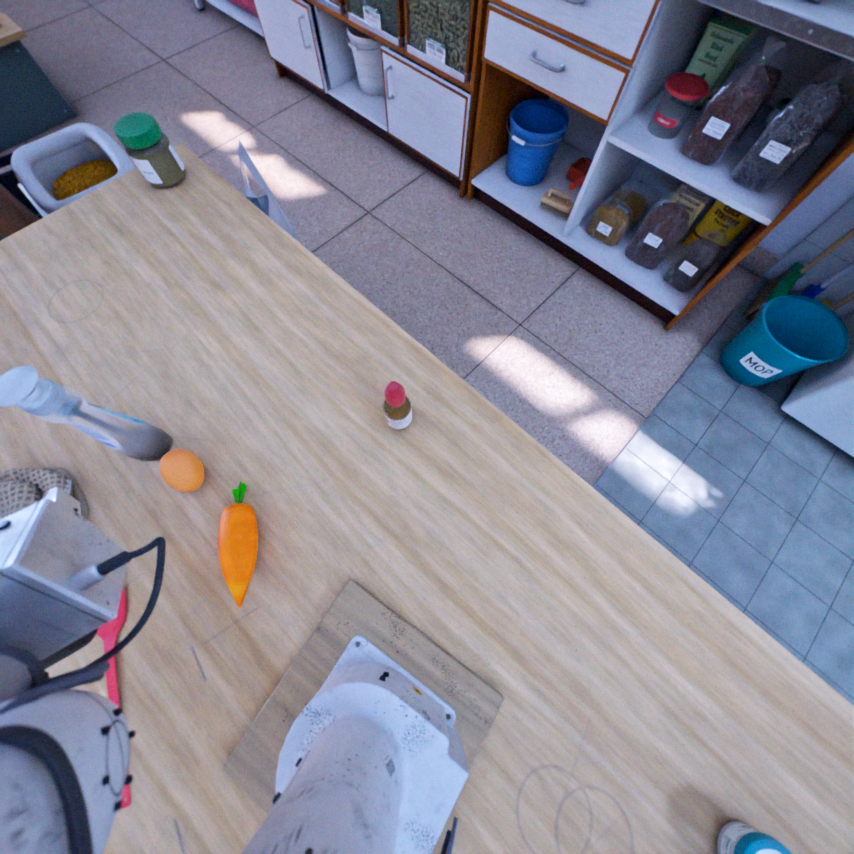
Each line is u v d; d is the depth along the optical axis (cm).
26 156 108.3
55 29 246.4
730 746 35.8
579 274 167.7
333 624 38.7
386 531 43.3
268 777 34.1
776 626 115.0
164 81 224.1
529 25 115.9
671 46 113.8
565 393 145.5
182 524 43.6
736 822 33.4
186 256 59.1
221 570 41.8
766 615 116.1
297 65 203.5
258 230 61.1
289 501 44.6
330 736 26.1
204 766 35.3
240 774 34.2
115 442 40.6
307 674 37.1
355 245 174.6
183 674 38.1
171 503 44.6
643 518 127.2
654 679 37.8
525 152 158.8
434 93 154.5
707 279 152.7
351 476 45.7
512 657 38.6
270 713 35.9
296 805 18.4
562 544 42.7
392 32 152.7
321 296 56.1
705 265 136.7
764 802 34.2
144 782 34.9
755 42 122.1
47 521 19.8
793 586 119.2
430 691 36.1
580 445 137.5
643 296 156.7
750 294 162.8
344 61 197.6
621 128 124.7
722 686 37.6
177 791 34.6
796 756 35.5
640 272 154.2
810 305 131.6
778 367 129.9
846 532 125.3
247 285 56.9
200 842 33.3
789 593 118.4
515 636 39.3
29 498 41.7
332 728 27.6
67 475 45.5
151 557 42.3
